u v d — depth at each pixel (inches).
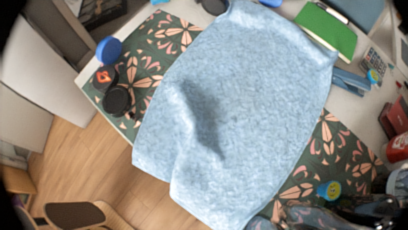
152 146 16.42
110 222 39.90
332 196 12.37
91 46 50.26
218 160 15.60
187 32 20.03
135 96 18.09
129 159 45.37
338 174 14.83
